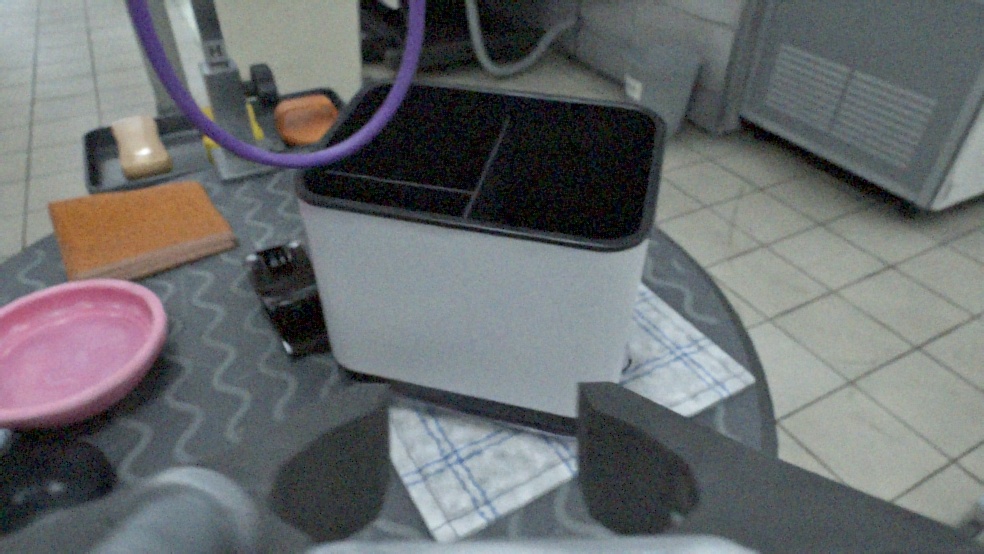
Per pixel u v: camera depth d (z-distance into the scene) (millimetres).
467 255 297
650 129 345
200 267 508
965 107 1466
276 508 107
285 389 408
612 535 331
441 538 325
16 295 480
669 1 2100
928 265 1544
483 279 304
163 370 420
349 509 134
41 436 378
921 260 1560
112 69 2527
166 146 797
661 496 120
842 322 1382
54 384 399
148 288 487
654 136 341
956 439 1139
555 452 366
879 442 1133
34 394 393
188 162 764
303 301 409
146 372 401
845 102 1723
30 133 2078
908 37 1535
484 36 2513
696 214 1718
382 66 2570
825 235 1643
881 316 1398
